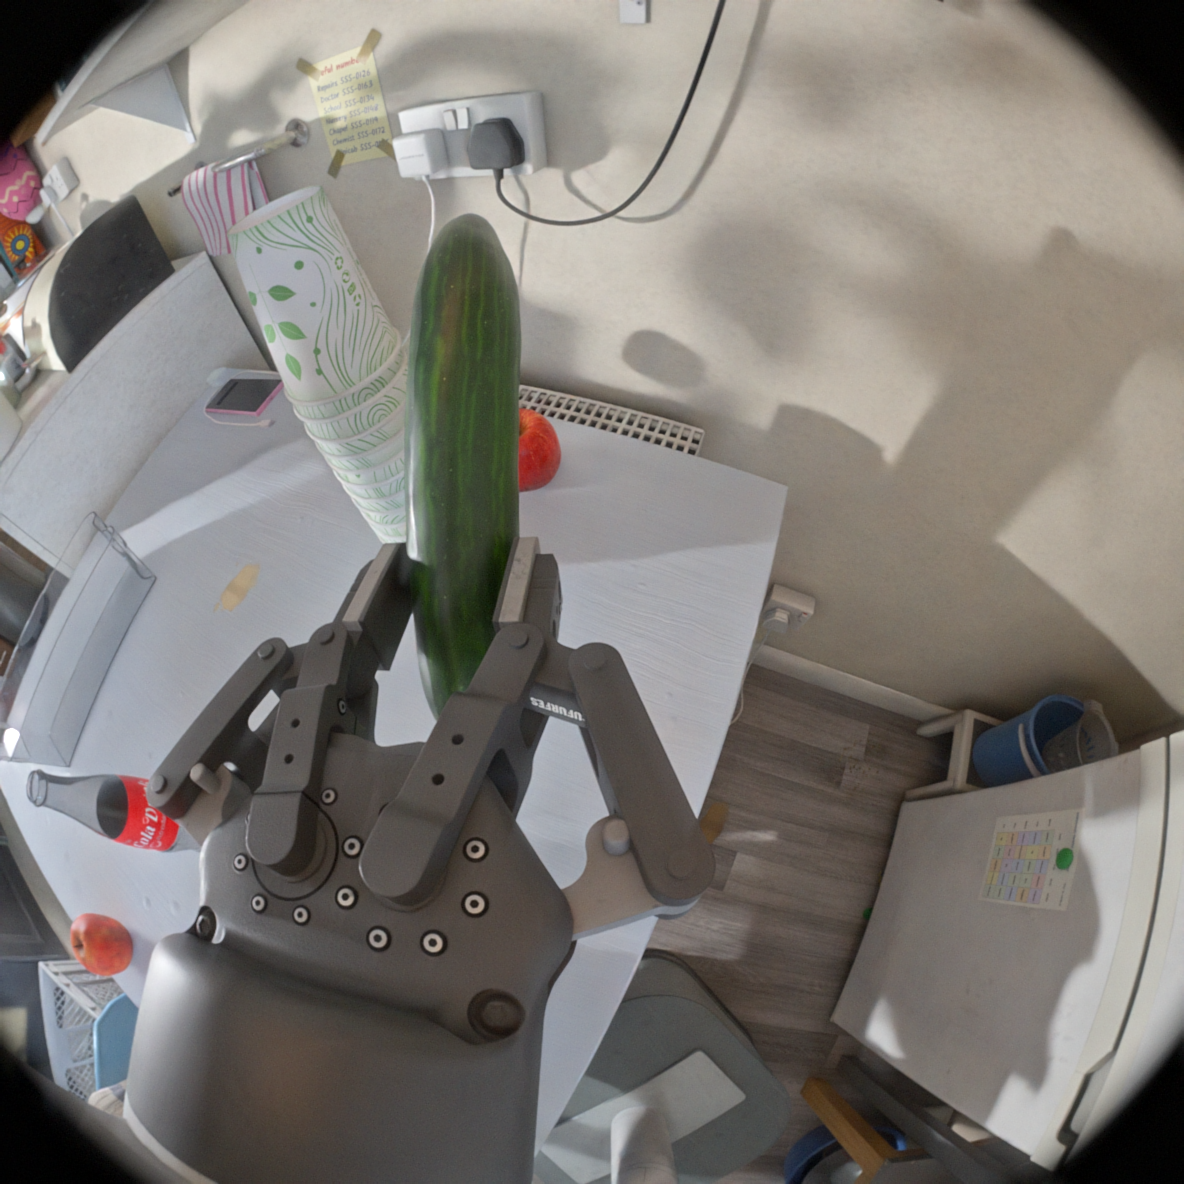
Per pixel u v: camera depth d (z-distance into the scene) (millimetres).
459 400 132
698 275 417
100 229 319
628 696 99
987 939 450
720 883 932
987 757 755
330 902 68
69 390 397
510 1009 57
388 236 475
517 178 372
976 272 273
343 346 212
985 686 821
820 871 923
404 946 63
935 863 691
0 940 387
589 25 207
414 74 268
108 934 229
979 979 413
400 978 59
